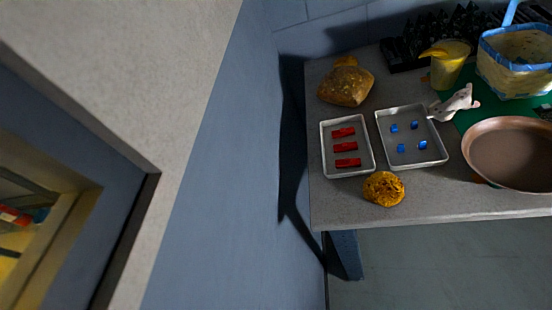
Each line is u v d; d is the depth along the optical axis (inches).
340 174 24.34
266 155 25.24
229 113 18.44
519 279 40.34
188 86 13.85
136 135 9.82
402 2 32.64
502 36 24.68
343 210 22.90
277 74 36.16
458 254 45.17
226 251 14.92
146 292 9.09
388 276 46.74
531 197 18.56
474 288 41.56
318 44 38.07
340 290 47.98
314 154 28.02
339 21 35.13
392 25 35.08
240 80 21.64
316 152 28.10
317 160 27.37
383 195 21.81
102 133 8.99
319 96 32.15
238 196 17.68
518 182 19.20
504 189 19.50
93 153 8.81
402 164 23.55
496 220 46.40
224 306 13.76
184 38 14.21
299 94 46.05
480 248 44.62
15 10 6.56
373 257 49.58
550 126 20.28
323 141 28.39
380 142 26.07
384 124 27.13
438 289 43.08
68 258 7.53
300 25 35.93
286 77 42.54
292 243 29.36
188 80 13.94
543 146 20.19
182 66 13.59
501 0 31.68
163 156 11.10
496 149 21.32
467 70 27.97
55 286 7.10
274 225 24.16
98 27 8.92
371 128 27.58
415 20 34.34
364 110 29.56
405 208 21.15
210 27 17.65
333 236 28.29
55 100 7.79
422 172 22.58
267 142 26.26
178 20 13.91
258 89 26.21
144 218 9.55
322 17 34.84
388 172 23.27
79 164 8.29
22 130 6.95
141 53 10.77
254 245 18.94
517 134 21.51
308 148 28.85
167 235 10.55
